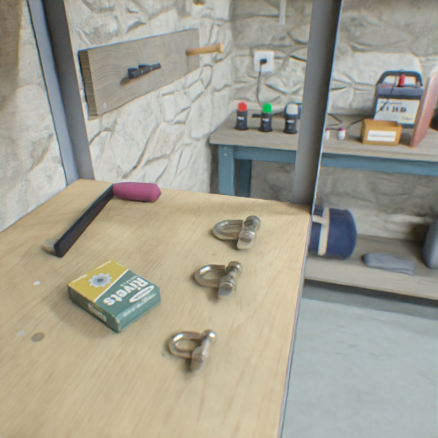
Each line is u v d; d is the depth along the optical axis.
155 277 0.477
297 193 0.641
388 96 1.543
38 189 0.655
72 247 0.538
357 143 1.433
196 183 1.513
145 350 0.377
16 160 0.599
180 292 0.452
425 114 1.349
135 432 0.305
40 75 0.624
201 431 0.305
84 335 0.395
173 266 0.497
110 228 0.582
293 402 1.371
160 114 1.097
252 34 1.759
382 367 1.497
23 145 0.609
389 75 1.581
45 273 0.486
